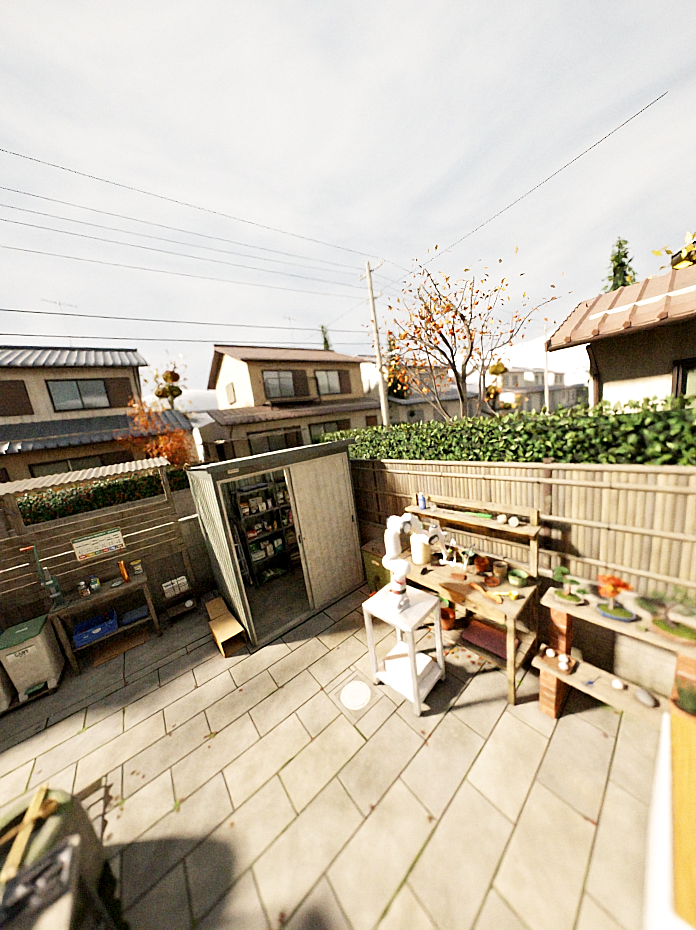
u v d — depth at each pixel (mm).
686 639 1474
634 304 3132
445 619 2471
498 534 2591
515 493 2390
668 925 759
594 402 3577
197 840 1569
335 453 3580
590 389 3633
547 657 1964
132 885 1423
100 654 3222
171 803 1758
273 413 12302
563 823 1431
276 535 4739
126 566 3491
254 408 12684
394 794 1660
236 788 1798
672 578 1720
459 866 1345
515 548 2492
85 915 1340
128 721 2359
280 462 3112
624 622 1703
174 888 1397
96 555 3290
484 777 1675
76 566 3187
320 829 1552
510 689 2045
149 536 3633
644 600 1826
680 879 792
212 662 2909
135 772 1961
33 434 8392
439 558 2756
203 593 4300
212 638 3277
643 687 1938
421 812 1563
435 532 2295
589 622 2125
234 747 2052
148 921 1301
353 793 1693
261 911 1292
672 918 748
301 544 3395
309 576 3463
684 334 2907
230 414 11574
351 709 2227
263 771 1875
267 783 1804
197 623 3592
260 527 4392
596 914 1152
